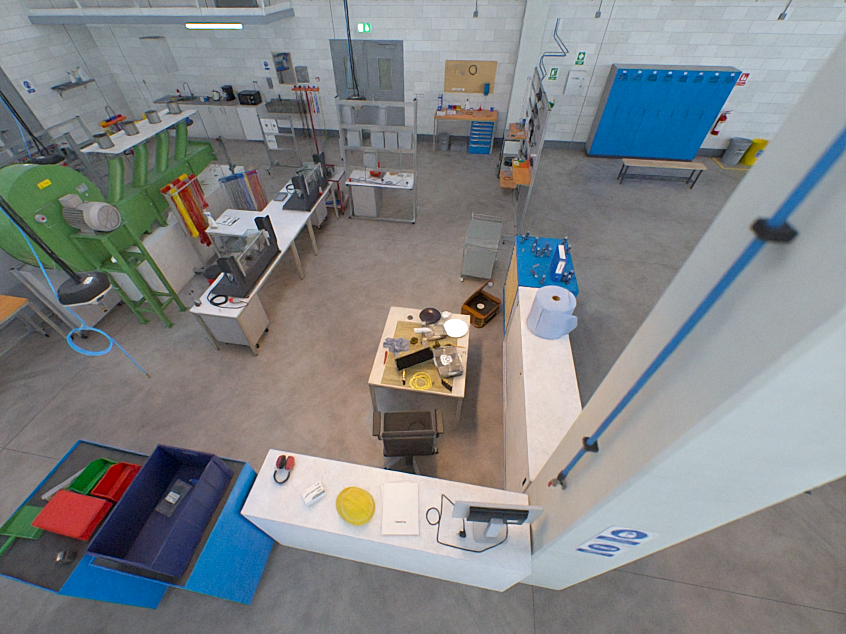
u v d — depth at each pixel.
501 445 3.691
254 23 7.134
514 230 6.497
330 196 7.148
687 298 1.018
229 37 8.586
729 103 7.818
